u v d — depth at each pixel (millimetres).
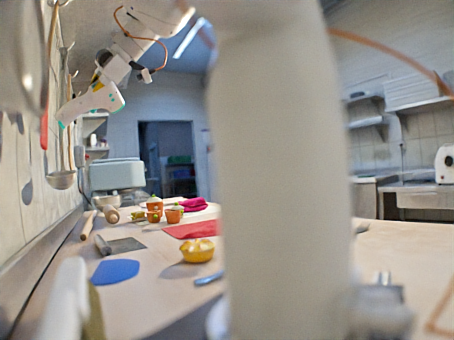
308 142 115
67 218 718
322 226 116
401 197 1687
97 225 843
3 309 160
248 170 123
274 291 119
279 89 115
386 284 186
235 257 134
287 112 115
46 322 100
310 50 120
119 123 4029
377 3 2064
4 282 182
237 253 132
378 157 2471
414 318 92
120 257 446
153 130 6994
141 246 523
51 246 442
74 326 110
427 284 196
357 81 2578
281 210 116
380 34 2158
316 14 144
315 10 144
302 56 117
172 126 6722
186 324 175
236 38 152
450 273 197
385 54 2171
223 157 136
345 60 2670
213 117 143
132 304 256
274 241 118
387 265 274
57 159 735
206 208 1121
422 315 151
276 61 117
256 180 121
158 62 4099
